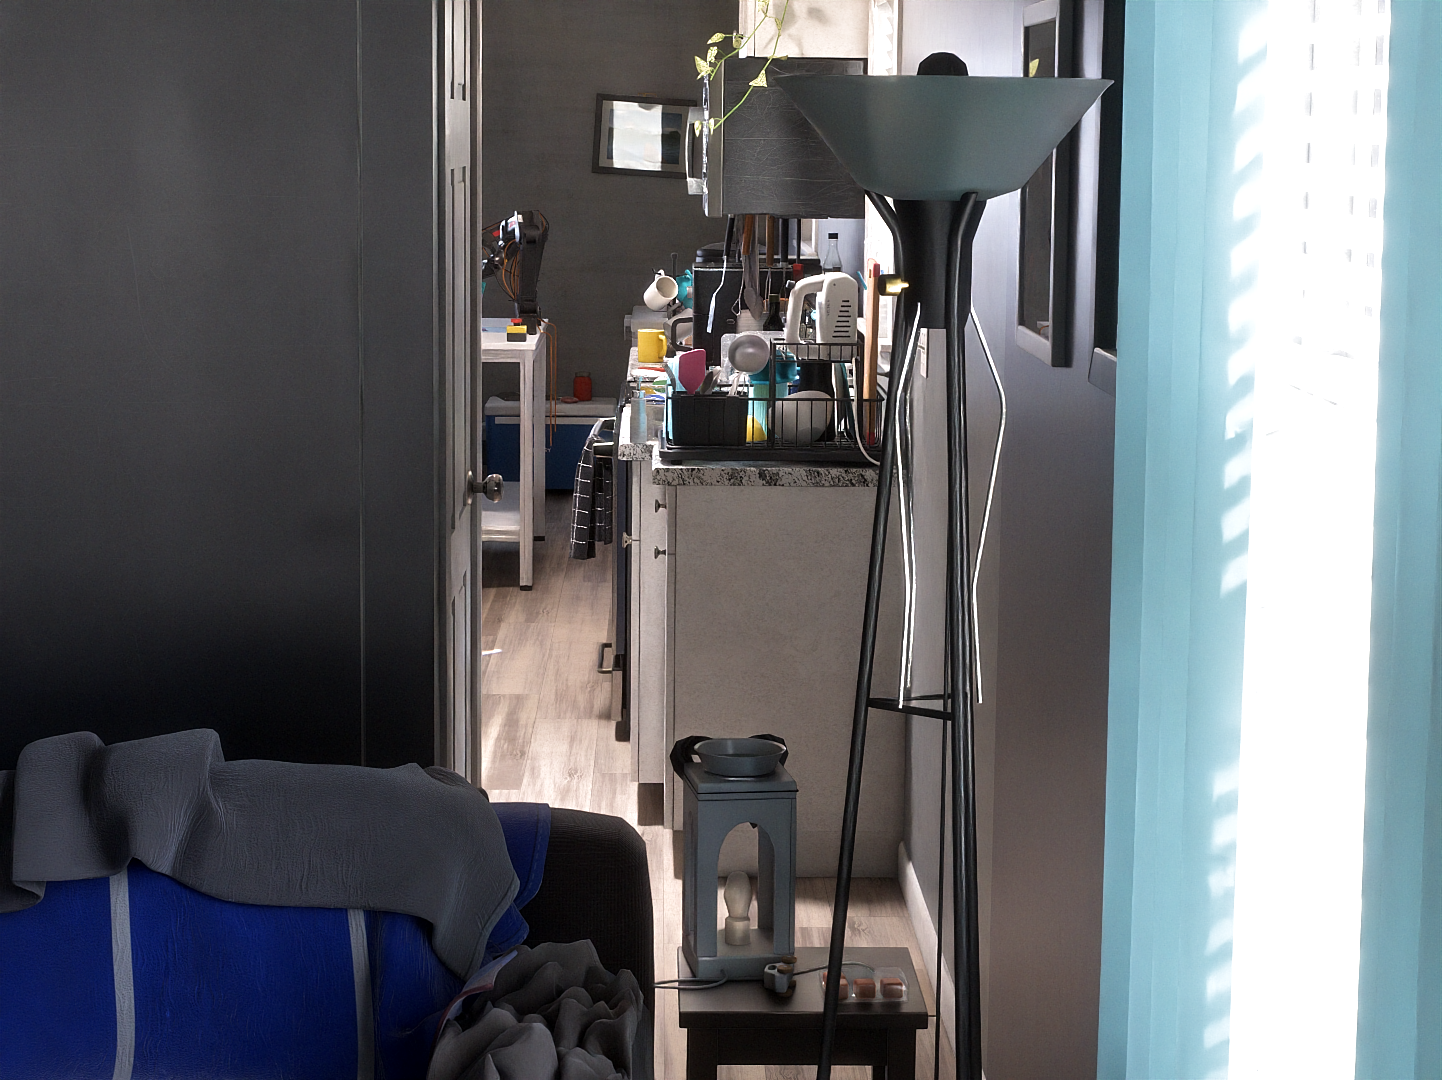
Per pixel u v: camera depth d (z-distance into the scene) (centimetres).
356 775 340.4
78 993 330.2
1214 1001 238.0
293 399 459.3
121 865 328.2
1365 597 238.7
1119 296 273.9
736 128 752.7
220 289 456.5
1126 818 278.3
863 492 627.8
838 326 628.2
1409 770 171.3
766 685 633.3
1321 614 255.4
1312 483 252.6
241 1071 324.2
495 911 342.4
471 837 339.8
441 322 469.7
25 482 460.1
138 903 332.2
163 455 460.0
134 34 450.6
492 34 1304.6
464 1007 325.2
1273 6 232.9
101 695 465.2
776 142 753.4
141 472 460.3
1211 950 237.7
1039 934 414.3
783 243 842.0
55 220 454.4
